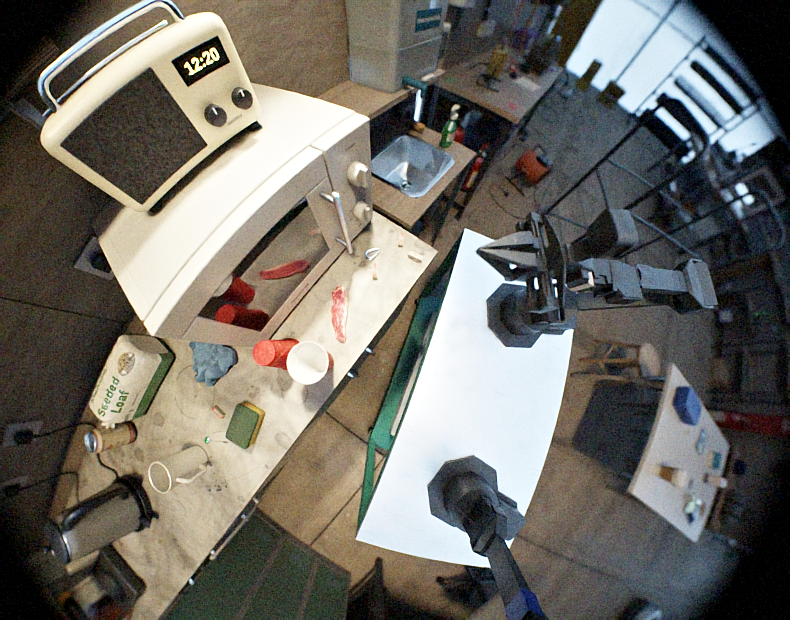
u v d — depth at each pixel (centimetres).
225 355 41.6
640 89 196.9
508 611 14.1
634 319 146.1
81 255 23.1
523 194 166.6
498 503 36.6
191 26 9.6
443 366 50.9
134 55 8.2
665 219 181.1
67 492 29.7
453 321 53.3
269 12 21.8
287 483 115.8
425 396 49.3
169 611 32.7
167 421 39.6
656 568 87.9
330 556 105.0
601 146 203.0
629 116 235.6
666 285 21.3
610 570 94.7
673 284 21.0
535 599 13.8
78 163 10.0
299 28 28.0
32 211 13.1
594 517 109.1
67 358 26.9
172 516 34.1
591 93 251.8
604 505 111.1
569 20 118.2
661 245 169.2
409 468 45.5
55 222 17.1
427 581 101.4
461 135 110.3
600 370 135.6
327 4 26.7
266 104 26.2
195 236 20.4
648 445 57.8
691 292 19.6
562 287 21.1
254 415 38.3
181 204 21.5
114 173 13.5
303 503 113.2
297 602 66.6
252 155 23.2
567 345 52.7
